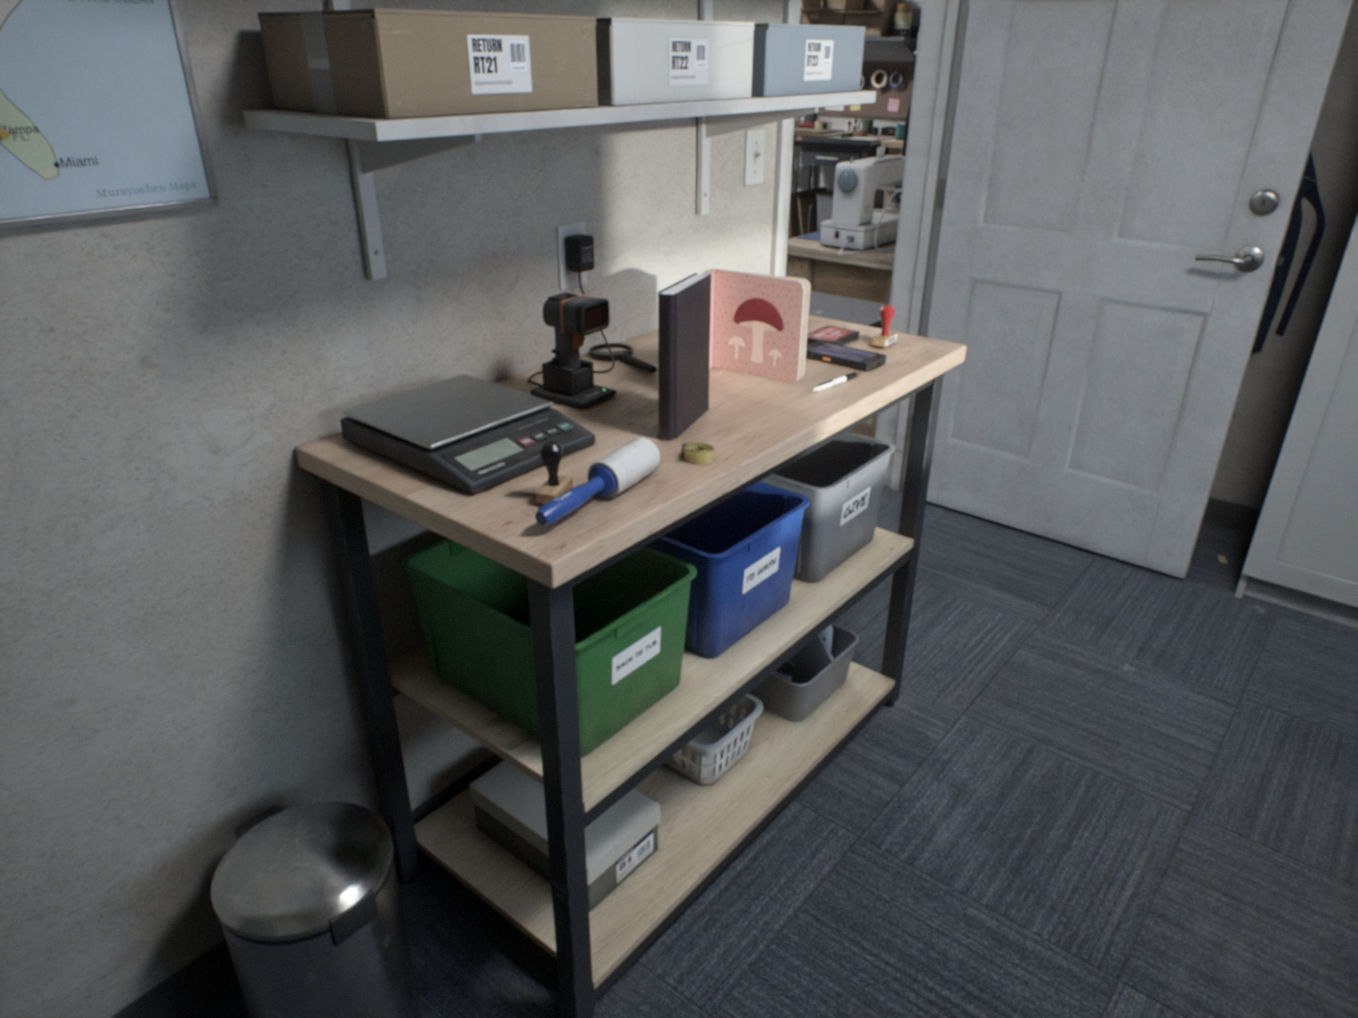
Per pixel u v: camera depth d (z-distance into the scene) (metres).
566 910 1.373
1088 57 2.467
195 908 1.480
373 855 1.353
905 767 2.059
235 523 1.344
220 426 1.286
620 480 1.202
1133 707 2.251
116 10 1.045
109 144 1.076
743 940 1.659
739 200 2.055
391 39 1.017
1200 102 2.344
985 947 1.649
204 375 1.249
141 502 1.232
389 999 1.415
